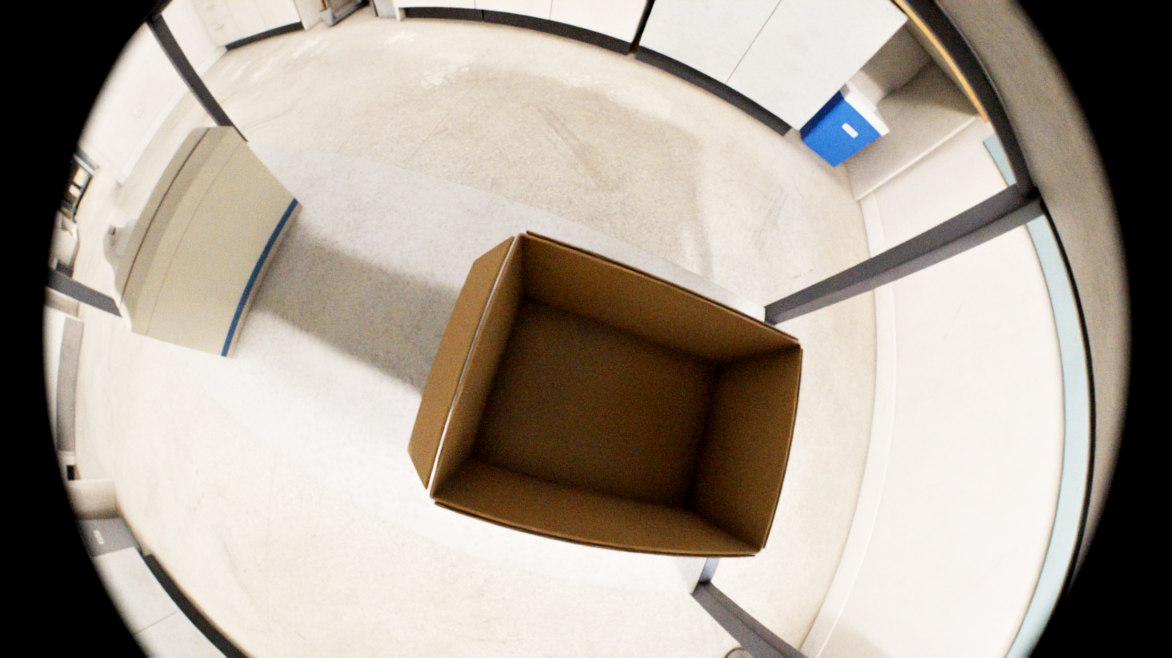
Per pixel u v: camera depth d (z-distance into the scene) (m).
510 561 0.387
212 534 0.346
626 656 0.552
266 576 0.385
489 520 0.228
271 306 0.378
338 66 0.752
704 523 0.362
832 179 1.142
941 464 0.519
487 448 0.415
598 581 0.403
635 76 0.986
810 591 0.683
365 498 0.361
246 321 0.358
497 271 0.273
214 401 0.456
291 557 0.434
